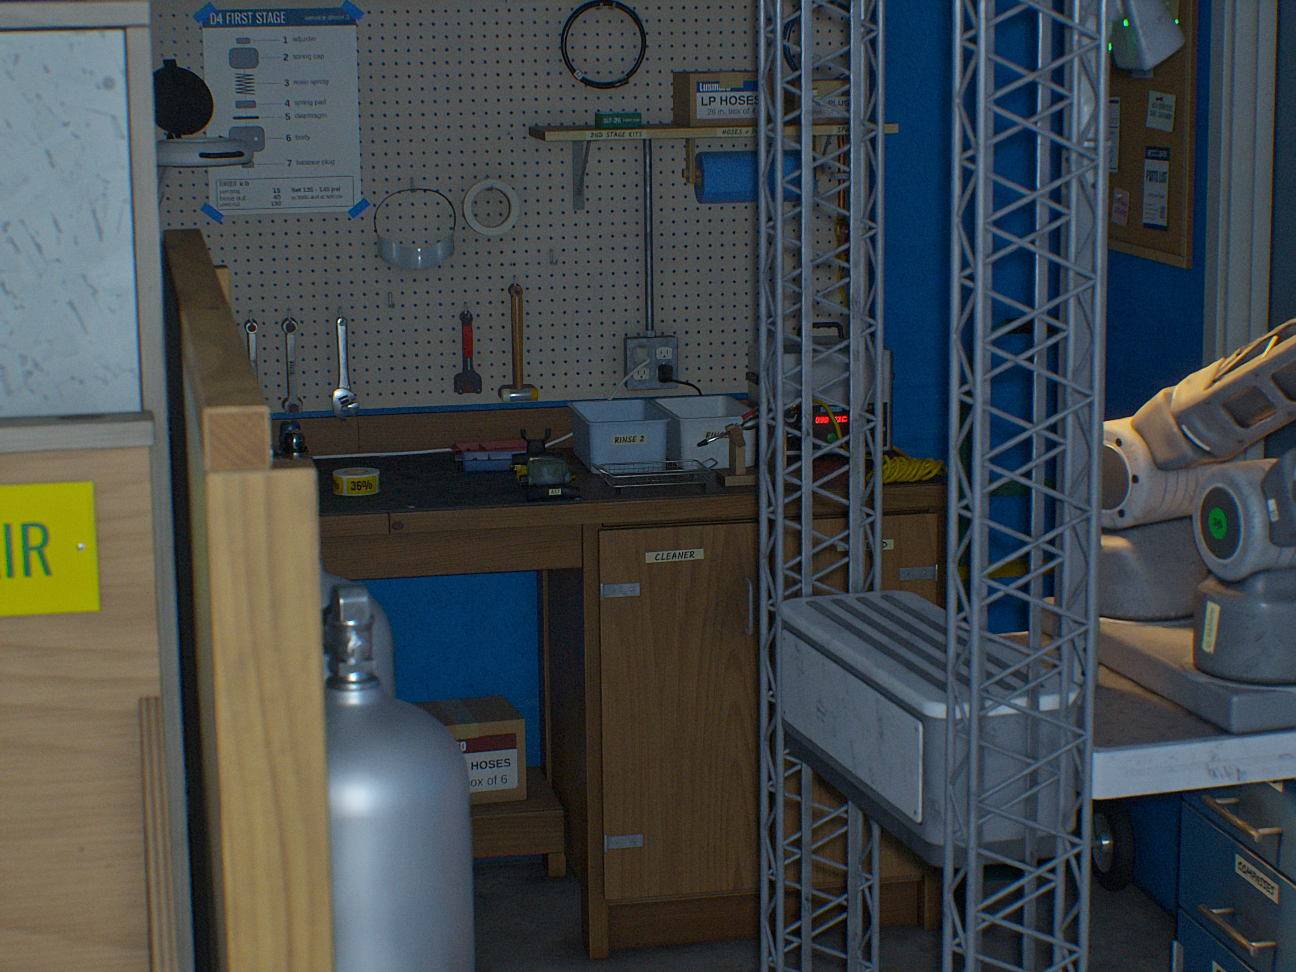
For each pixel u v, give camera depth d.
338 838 2.043
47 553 1.958
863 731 2.538
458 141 5.220
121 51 1.958
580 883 5.131
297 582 1.535
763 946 2.916
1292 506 2.415
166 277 2.578
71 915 2.016
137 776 2.006
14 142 1.955
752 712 4.956
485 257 5.274
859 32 2.699
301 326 5.226
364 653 2.084
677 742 4.937
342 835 2.043
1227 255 4.751
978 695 2.298
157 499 2.025
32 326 1.983
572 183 5.281
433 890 2.081
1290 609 2.473
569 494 4.836
